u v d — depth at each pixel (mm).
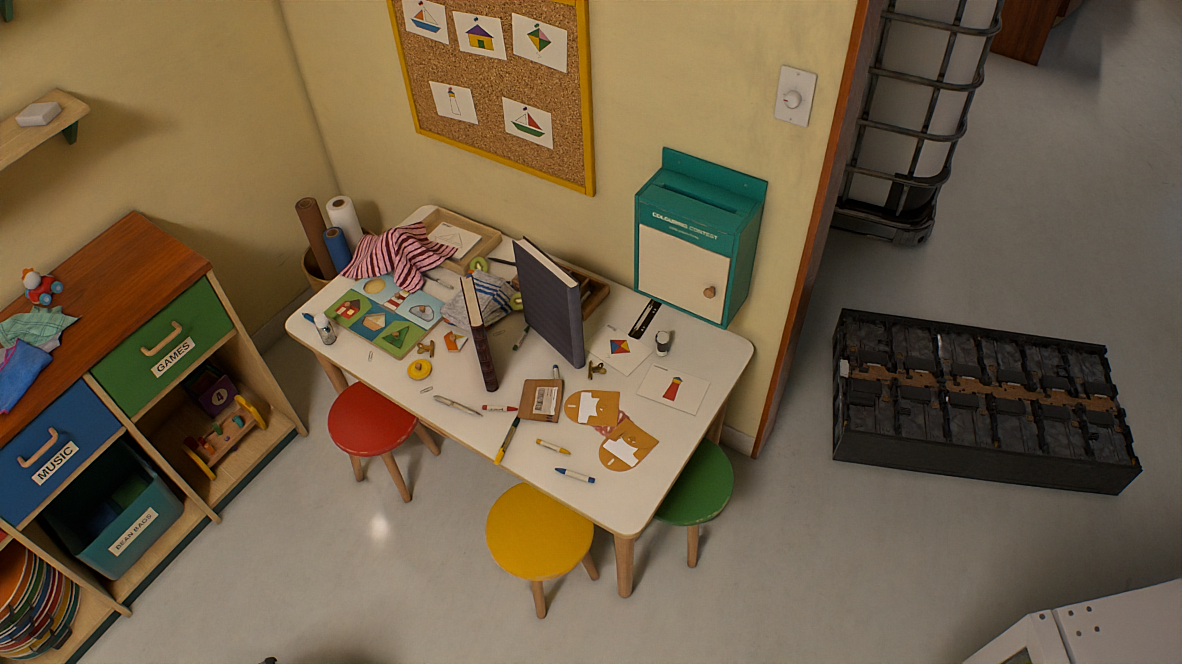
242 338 1834
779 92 1270
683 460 1522
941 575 1817
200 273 1617
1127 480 1871
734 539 1932
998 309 2499
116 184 1737
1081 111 3495
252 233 2230
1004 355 2176
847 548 1894
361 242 2000
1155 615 907
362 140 2197
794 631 1741
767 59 1245
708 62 1319
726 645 1725
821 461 2094
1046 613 934
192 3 1723
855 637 1718
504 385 1679
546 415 1607
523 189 1898
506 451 1552
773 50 1226
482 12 1538
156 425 2117
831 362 2358
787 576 1848
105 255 1664
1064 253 2702
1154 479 1960
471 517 2004
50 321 1464
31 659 1568
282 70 2081
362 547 1939
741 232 1393
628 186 1666
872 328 2277
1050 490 1971
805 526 1949
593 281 1878
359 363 1738
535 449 1553
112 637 1717
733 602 1805
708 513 1677
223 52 1874
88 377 1442
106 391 1550
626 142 1577
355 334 1802
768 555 1894
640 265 1624
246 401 2053
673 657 1710
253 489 2071
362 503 2039
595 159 1668
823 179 1337
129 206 1798
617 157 1623
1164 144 3284
